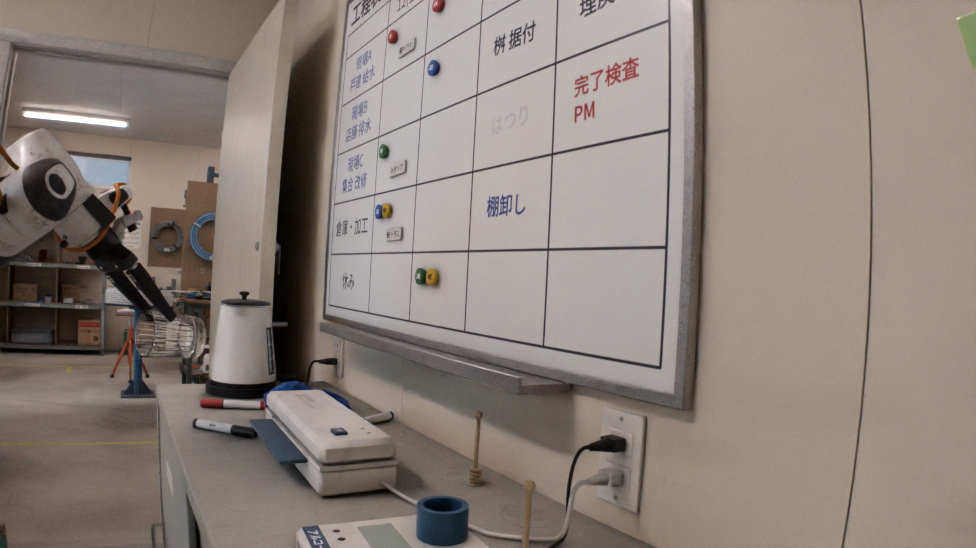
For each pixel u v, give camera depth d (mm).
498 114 961
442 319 1076
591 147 776
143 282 868
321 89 1822
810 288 533
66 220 782
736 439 589
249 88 1956
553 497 821
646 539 676
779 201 565
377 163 1364
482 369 823
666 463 663
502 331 921
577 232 791
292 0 1638
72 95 5186
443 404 1087
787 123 559
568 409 808
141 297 944
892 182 469
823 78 525
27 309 6492
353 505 747
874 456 466
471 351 984
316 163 1806
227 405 1203
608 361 731
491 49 989
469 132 1032
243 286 1801
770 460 554
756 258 584
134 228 900
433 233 1120
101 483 2764
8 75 1921
